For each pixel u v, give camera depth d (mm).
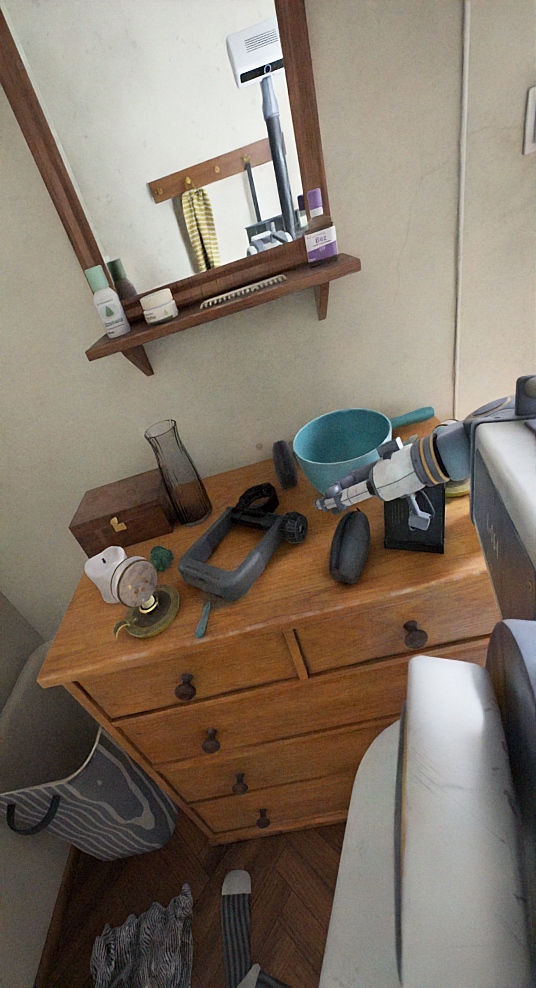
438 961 64
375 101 630
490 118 649
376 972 167
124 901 1094
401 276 769
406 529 591
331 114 635
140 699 691
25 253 713
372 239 733
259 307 785
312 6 570
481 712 83
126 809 984
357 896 187
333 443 791
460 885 66
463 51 601
